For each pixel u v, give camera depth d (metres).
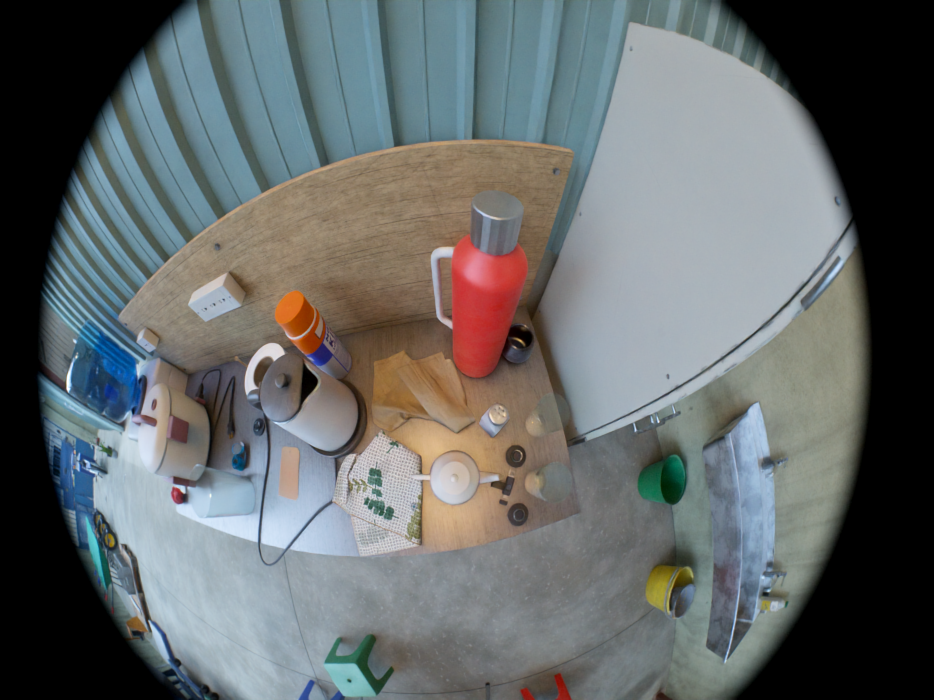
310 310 0.401
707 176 0.121
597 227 0.369
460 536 0.430
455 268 0.328
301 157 0.260
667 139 0.153
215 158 0.178
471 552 1.042
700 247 0.168
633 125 0.196
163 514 0.778
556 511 0.445
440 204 0.368
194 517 0.356
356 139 0.269
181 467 0.330
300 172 0.281
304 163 0.271
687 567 0.633
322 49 0.131
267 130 0.196
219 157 0.182
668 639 0.512
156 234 0.188
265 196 0.257
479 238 0.280
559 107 0.253
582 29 0.123
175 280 0.272
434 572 0.992
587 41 0.140
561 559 0.993
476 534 0.432
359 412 0.518
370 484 0.458
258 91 0.136
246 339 0.529
